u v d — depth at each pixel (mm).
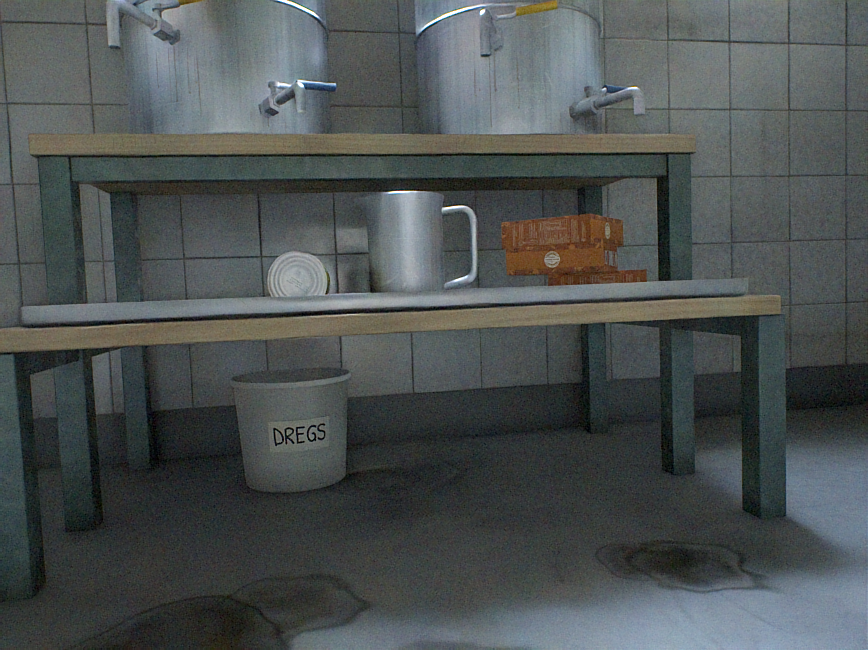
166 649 630
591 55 1130
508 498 1037
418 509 1002
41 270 1320
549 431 1497
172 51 990
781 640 604
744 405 928
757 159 1578
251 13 1000
